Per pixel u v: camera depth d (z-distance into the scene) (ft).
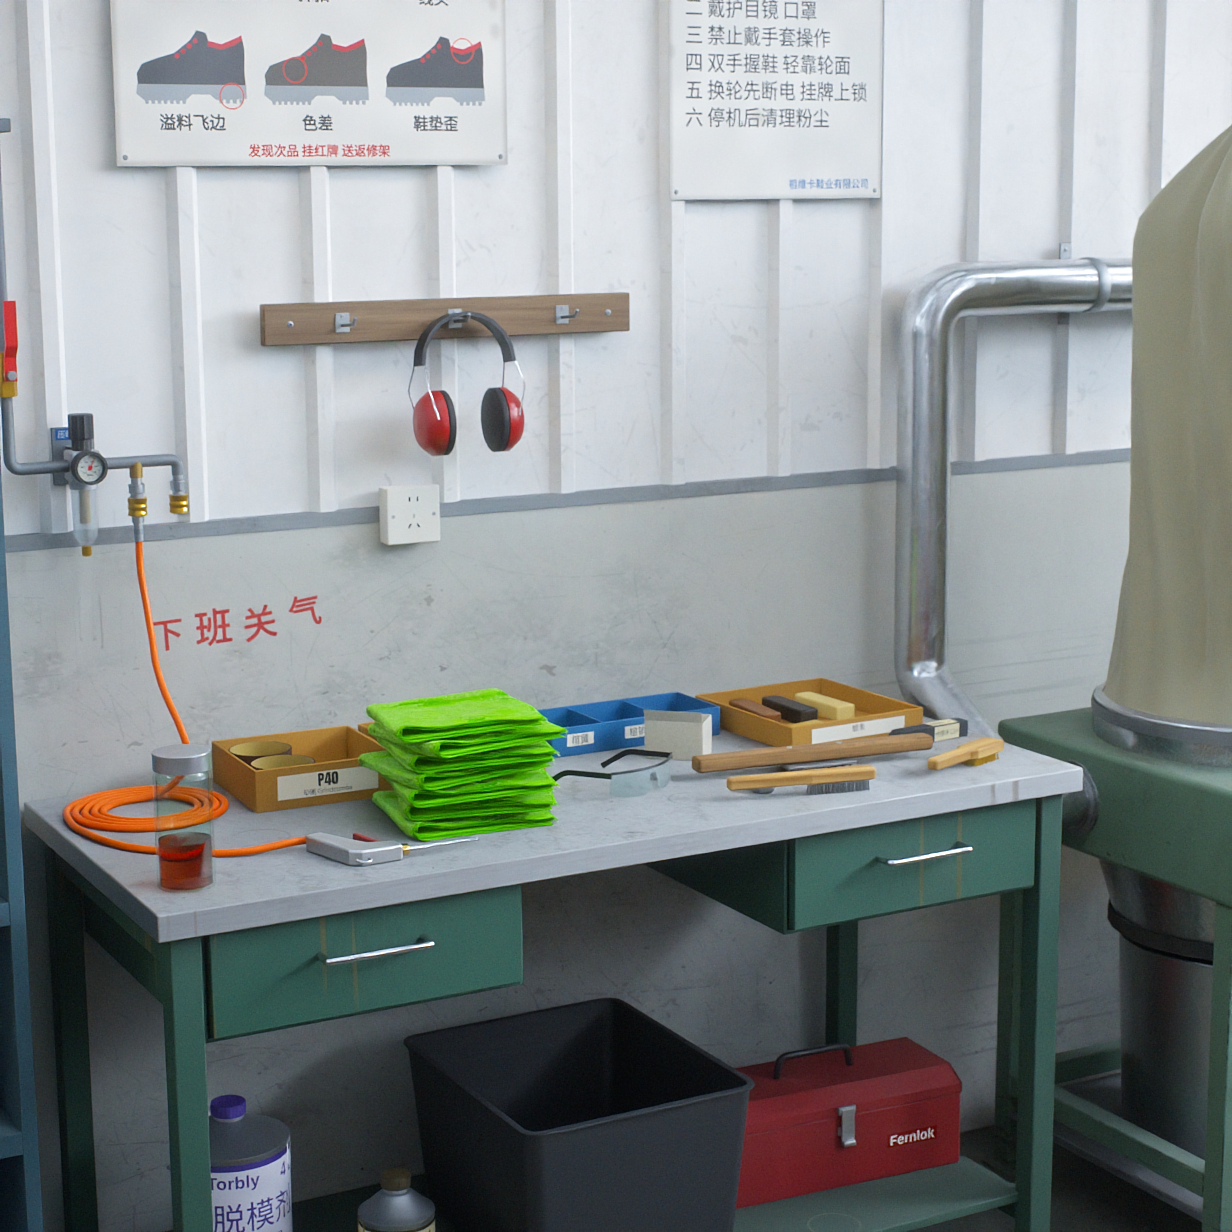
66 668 10.831
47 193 10.457
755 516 12.542
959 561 13.253
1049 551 13.560
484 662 11.883
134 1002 11.243
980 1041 13.872
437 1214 11.487
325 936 9.499
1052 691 13.731
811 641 12.842
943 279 12.531
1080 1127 12.721
